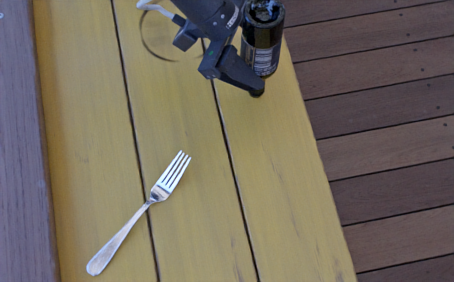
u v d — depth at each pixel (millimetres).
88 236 916
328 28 2229
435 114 2087
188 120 997
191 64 1041
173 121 996
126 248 909
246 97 1015
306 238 917
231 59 878
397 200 1959
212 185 951
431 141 2046
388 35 2219
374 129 2073
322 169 963
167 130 989
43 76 1029
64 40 1059
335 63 2169
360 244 1899
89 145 977
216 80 1028
